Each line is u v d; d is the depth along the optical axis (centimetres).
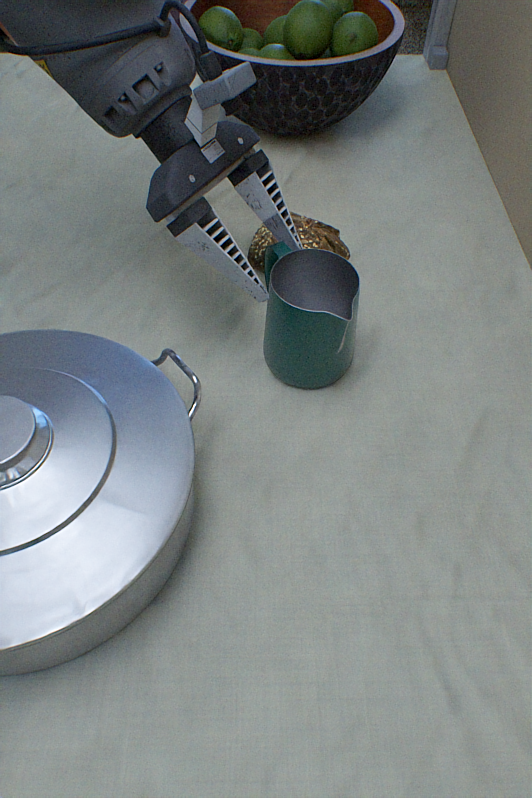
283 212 59.2
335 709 43.3
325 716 43.0
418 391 61.0
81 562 41.0
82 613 39.6
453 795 40.2
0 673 43.3
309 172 84.4
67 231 76.0
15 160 85.6
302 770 41.0
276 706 43.4
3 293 69.1
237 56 74.8
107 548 41.8
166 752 41.6
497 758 41.5
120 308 67.8
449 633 46.6
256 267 70.5
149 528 43.0
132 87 48.2
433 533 51.6
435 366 63.0
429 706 43.5
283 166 85.3
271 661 45.2
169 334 65.4
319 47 76.9
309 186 82.4
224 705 43.4
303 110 79.7
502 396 60.7
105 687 44.0
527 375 62.4
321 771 41.0
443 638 46.4
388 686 44.3
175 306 68.0
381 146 88.7
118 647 45.7
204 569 49.5
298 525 52.0
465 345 64.8
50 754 41.4
